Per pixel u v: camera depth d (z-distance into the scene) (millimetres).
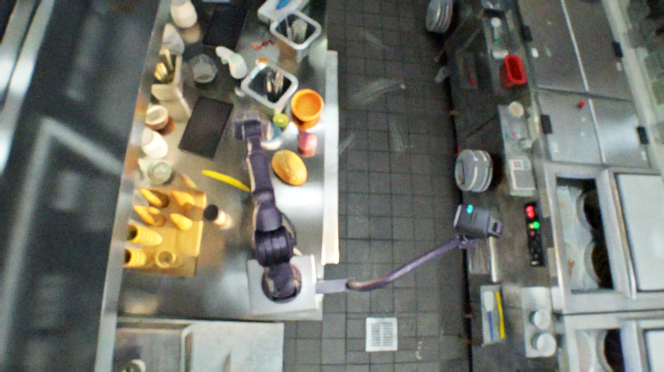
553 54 1597
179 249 1137
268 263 576
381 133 2366
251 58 1382
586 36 1664
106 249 563
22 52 644
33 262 543
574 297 1299
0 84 603
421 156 2353
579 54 1621
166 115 1228
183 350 956
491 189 1861
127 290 1101
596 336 1477
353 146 2318
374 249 2148
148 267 1045
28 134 600
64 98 627
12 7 620
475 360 1888
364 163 2293
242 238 1189
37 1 678
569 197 1646
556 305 1321
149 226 1146
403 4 2712
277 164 1201
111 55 662
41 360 505
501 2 1768
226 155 1262
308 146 1246
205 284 1135
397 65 2535
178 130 1268
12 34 620
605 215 1427
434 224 2233
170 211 1167
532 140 1528
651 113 1558
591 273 1537
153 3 705
